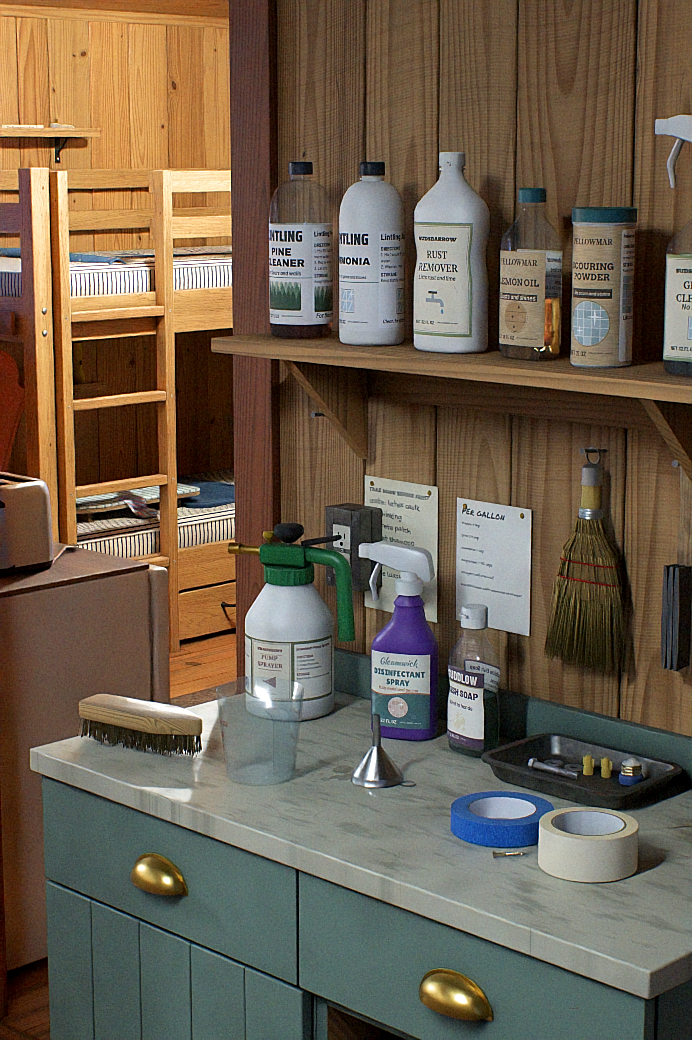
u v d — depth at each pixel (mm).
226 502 6958
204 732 2623
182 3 7107
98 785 2454
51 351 6108
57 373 6123
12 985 3963
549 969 1962
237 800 2348
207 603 6730
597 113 2384
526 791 2380
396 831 2240
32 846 3957
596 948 1911
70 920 2555
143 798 2391
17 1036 3734
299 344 2563
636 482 2416
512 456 2554
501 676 2619
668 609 2347
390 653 2566
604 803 2300
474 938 2032
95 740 2588
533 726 2560
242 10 2780
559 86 2420
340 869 2151
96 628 4002
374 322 2525
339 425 2670
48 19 6970
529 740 2486
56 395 6142
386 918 2123
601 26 2363
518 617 2578
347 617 2652
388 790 2384
